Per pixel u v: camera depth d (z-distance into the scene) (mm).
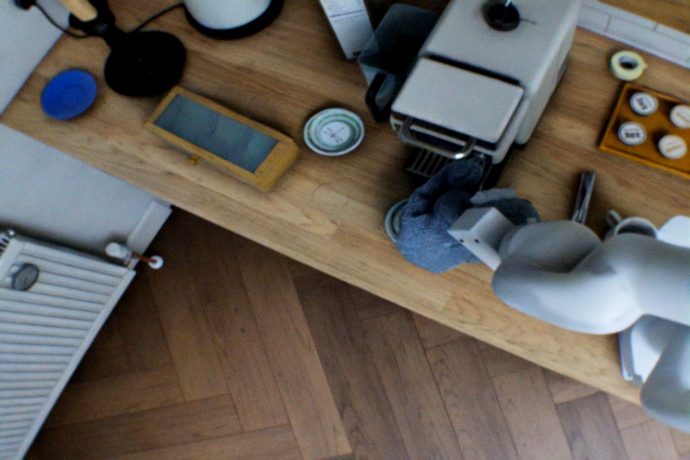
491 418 1884
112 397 2073
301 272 2078
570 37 966
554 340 1049
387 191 1152
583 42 1163
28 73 1339
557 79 1085
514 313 1070
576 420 1843
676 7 684
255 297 2081
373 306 2019
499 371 1914
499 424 1876
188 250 2153
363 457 1912
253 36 1269
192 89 1261
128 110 1273
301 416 1970
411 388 1942
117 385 2081
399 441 1908
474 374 1924
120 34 1149
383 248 1130
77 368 2116
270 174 1137
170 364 2072
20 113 1317
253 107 1230
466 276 1097
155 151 1241
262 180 1127
